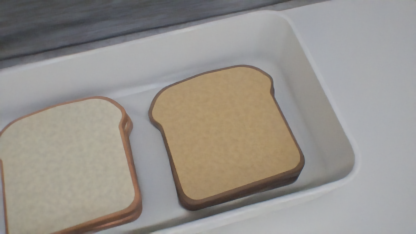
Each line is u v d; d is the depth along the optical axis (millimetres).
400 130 354
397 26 412
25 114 372
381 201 324
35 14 390
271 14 351
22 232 296
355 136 353
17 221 300
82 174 317
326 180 323
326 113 312
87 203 305
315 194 278
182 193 306
